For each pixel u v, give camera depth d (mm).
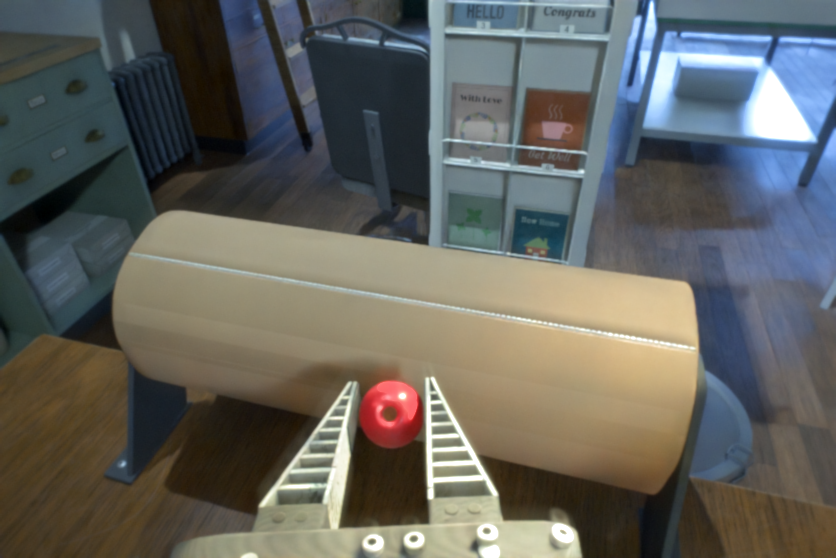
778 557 406
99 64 1816
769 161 2969
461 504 185
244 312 376
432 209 1223
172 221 425
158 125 2765
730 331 1926
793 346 1862
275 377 383
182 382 430
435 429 235
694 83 3072
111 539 428
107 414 526
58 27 2358
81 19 2459
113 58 2660
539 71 989
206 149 3237
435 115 1093
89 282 2052
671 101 3067
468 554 156
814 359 1812
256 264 388
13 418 524
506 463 474
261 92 3183
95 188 2168
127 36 2722
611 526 427
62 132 1722
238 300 378
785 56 4466
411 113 1505
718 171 2890
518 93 993
